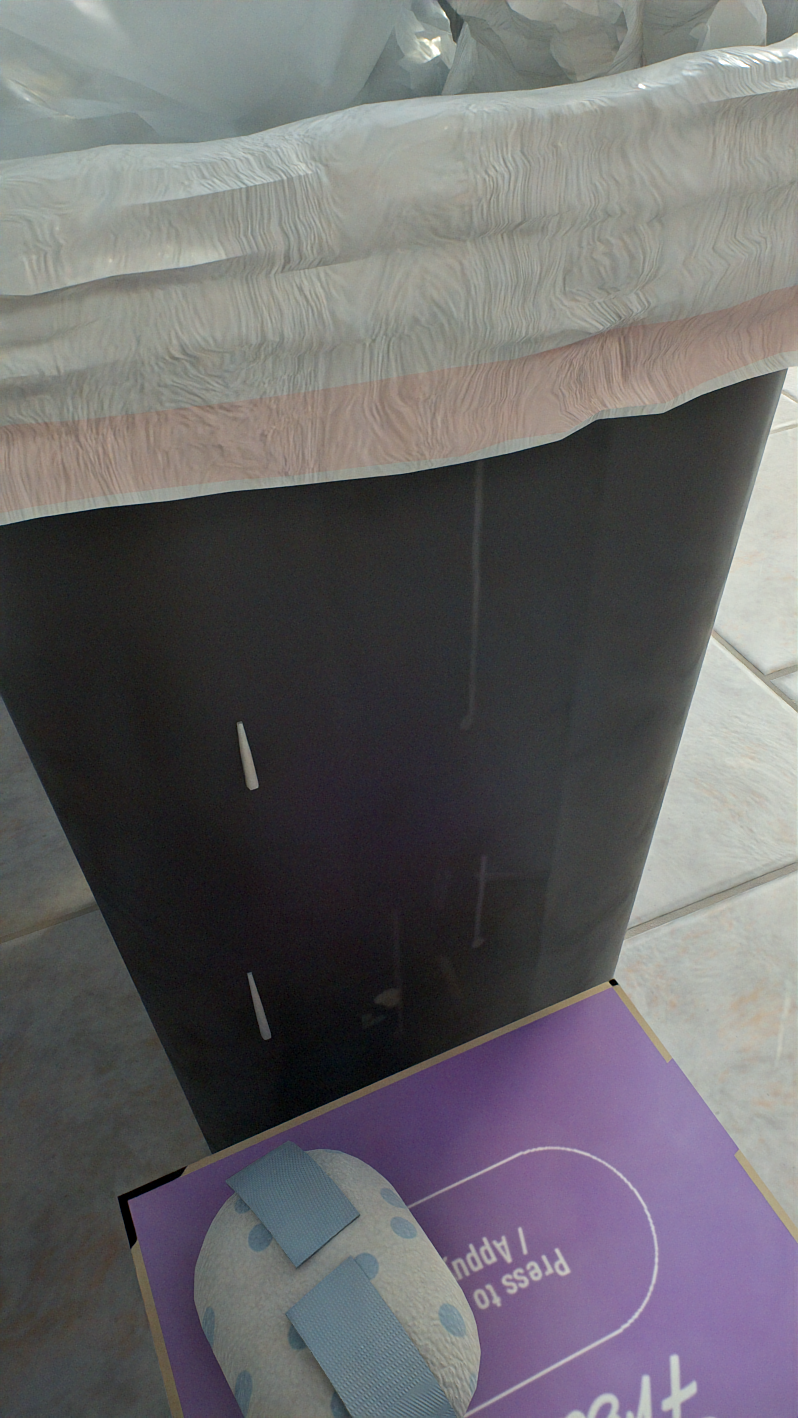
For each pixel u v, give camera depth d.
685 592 0.342
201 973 0.378
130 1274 0.546
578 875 0.427
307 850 0.344
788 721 0.832
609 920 0.467
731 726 0.830
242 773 0.308
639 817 0.422
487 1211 0.363
